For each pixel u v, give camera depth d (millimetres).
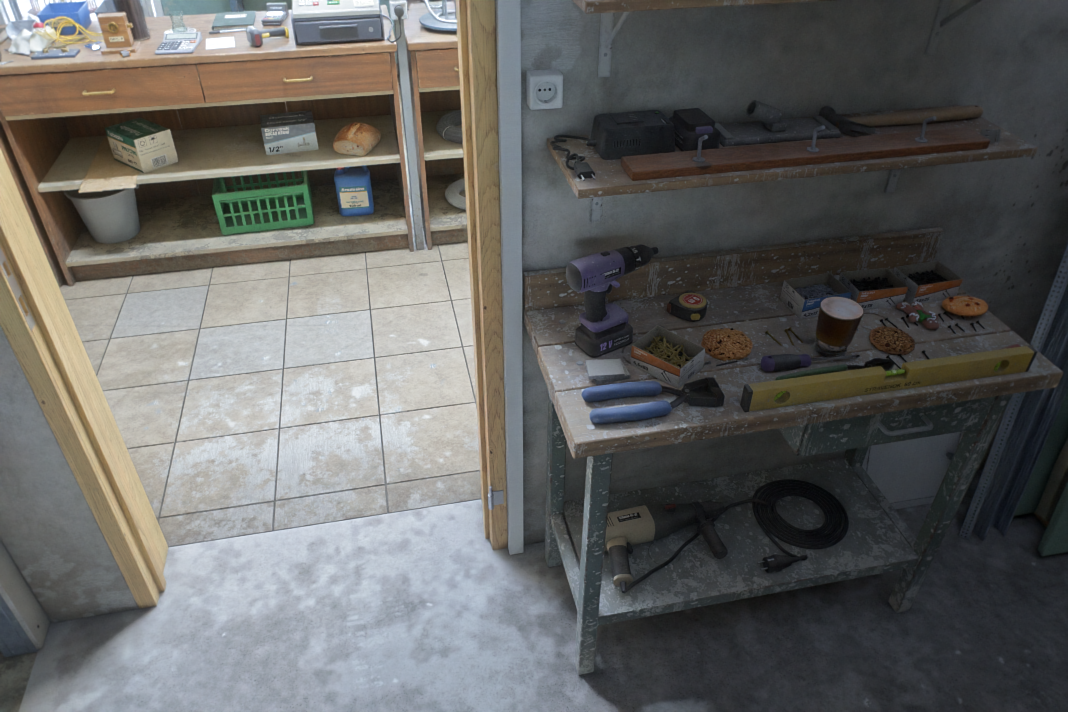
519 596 2109
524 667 1943
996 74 1652
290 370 2895
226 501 2381
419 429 2638
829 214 1778
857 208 1784
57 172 3236
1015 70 1656
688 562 1927
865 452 2168
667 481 2208
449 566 2188
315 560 2205
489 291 1714
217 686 1904
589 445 1403
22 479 1756
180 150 3419
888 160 1441
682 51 1485
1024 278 2023
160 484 2438
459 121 3616
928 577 2157
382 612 2069
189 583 2143
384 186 3896
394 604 2089
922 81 1626
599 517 1588
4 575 1842
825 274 1761
